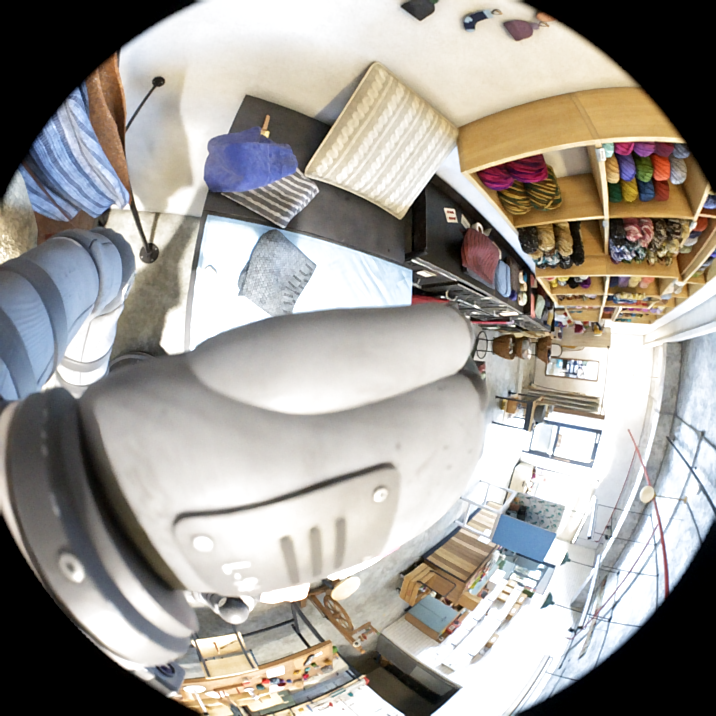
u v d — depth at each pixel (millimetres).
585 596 2098
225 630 1238
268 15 157
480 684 1256
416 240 822
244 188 441
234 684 567
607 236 623
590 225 800
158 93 287
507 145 442
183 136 520
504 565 5531
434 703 1725
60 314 56
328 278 651
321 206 614
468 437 56
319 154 526
